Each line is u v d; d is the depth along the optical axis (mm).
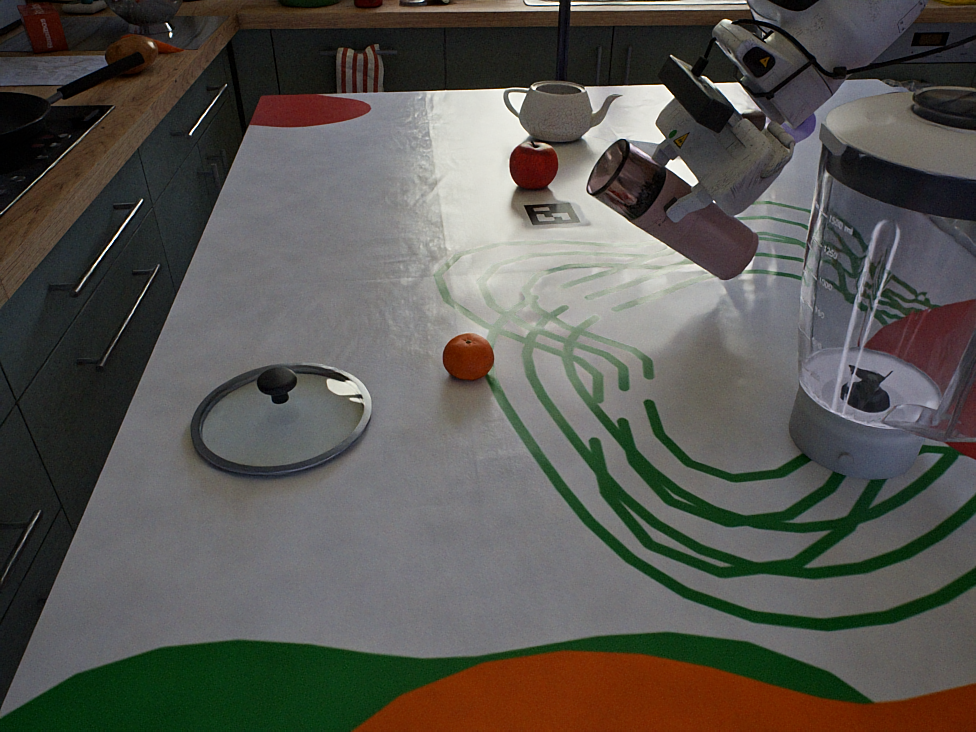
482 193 1185
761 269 994
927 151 512
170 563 603
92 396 1196
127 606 570
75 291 1063
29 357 1019
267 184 1209
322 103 1540
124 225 1232
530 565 603
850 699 514
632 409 761
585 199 1169
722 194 771
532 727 497
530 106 1336
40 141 1204
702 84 781
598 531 632
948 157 505
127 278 1343
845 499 663
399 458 702
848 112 577
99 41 1733
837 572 599
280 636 550
